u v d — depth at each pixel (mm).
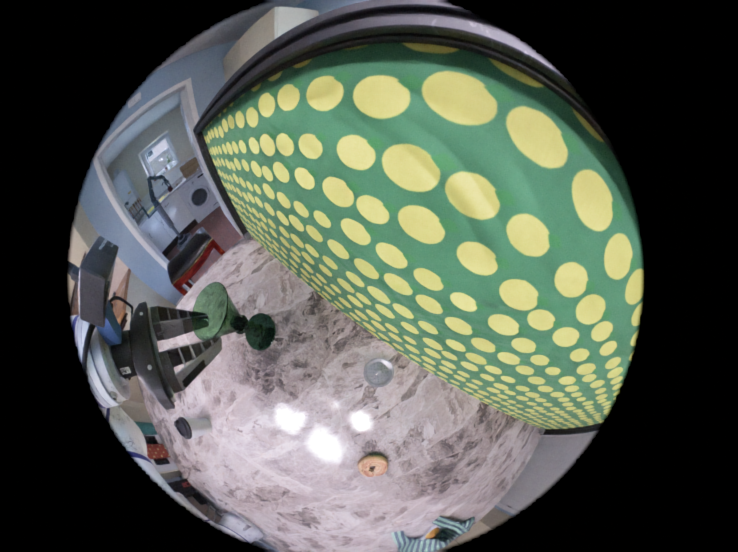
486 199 83
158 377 54
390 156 107
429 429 334
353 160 129
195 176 1612
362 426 355
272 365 447
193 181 1631
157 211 1174
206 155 350
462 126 59
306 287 599
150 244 742
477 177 77
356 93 74
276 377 427
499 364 183
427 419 355
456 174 86
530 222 66
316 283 504
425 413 367
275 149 173
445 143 75
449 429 323
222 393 365
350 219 195
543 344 99
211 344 141
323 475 248
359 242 217
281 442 306
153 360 60
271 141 164
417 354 388
